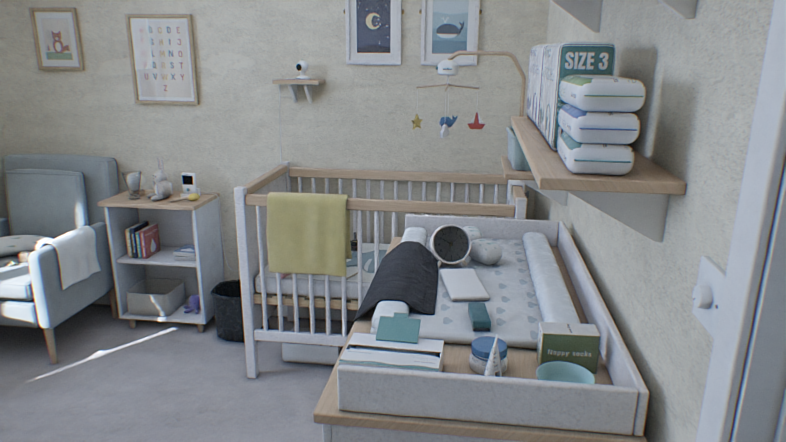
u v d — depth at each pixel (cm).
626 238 122.7
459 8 284.7
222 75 309.8
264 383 275.6
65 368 286.8
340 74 301.6
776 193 62.4
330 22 295.1
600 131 90.8
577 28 196.2
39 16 312.3
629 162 90.7
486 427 99.0
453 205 244.0
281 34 299.9
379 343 116.1
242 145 319.2
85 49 315.6
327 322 267.2
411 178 306.4
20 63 322.6
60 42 314.7
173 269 342.7
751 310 66.3
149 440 234.8
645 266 108.6
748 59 71.0
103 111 324.1
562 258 180.1
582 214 172.4
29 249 305.0
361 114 306.0
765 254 64.4
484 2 283.1
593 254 154.6
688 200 88.6
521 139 132.4
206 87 312.8
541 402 97.3
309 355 290.3
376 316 128.0
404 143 307.3
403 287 141.3
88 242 302.8
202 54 308.1
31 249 304.6
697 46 87.8
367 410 102.1
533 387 96.7
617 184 90.7
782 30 60.6
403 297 136.0
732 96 75.0
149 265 344.0
